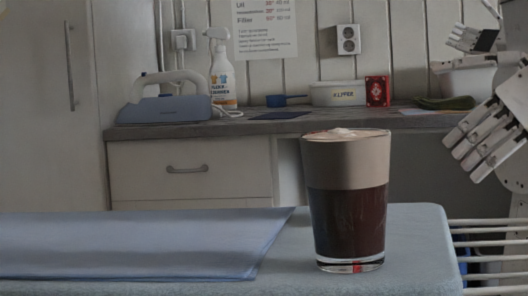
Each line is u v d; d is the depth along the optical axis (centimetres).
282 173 221.0
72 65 214.2
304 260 83.7
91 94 214.4
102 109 219.9
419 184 262.5
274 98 255.9
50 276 80.8
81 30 212.4
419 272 76.4
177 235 96.7
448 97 230.4
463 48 216.1
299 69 266.1
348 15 260.9
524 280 167.2
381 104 234.9
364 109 231.0
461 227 244.1
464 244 93.4
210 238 94.0
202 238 94.4
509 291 75.2
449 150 259.3
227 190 215.7
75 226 105.0
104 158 220.2
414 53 258.9
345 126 206.0
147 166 218.7
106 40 224.4
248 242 90.4
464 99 207.0
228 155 214.4
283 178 222.5
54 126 217.5
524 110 99.6
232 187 215.4
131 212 112.7
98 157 216.7
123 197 221.1
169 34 272.0
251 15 266.2
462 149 103.1
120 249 91.3
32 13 214.2
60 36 213.7
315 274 78.4
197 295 76.6
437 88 259.2
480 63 104.5
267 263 83.5
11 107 219.0
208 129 212.3
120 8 236.6
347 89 245.4
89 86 214.2
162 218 107.1
